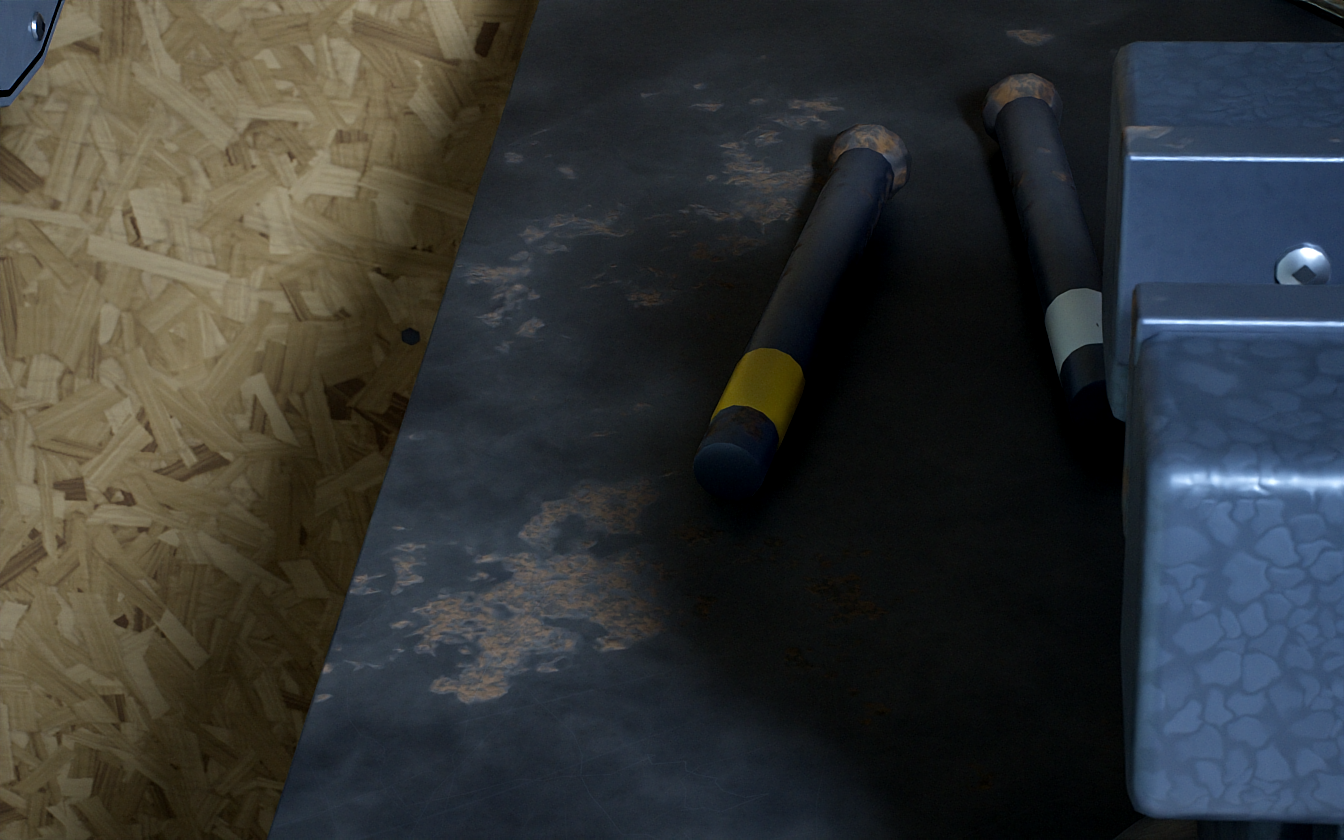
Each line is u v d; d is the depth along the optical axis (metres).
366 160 1.150
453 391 0.694
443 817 0.561
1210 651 0.312
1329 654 0.310
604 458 0.666
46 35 0.815
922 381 0.689
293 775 0.574
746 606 0.616
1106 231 0.403
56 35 1.133
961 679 0.592
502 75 1.125
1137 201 0.362
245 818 1.338
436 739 0.582
